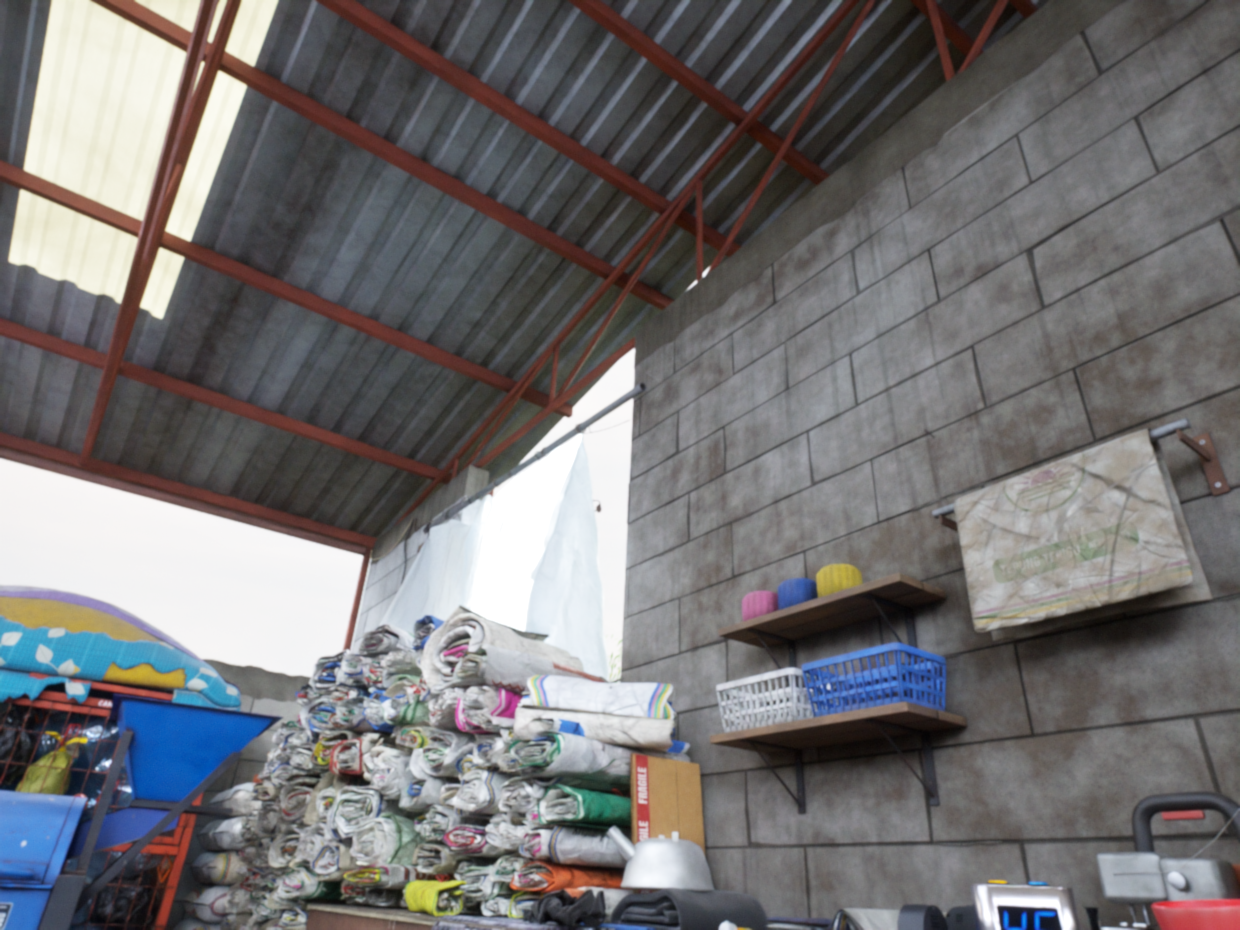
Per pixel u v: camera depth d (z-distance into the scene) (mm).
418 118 3796
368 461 5811
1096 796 1599
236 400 5187
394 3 3389
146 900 3863
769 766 2155
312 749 3409
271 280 4434
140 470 5698
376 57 3570
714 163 3961
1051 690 1739
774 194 4277
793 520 2570
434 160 3992
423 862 2732
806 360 2778
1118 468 1623
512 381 5234
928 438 2235
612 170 4037
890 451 2338
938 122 2623
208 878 4289
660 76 3731
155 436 5426
